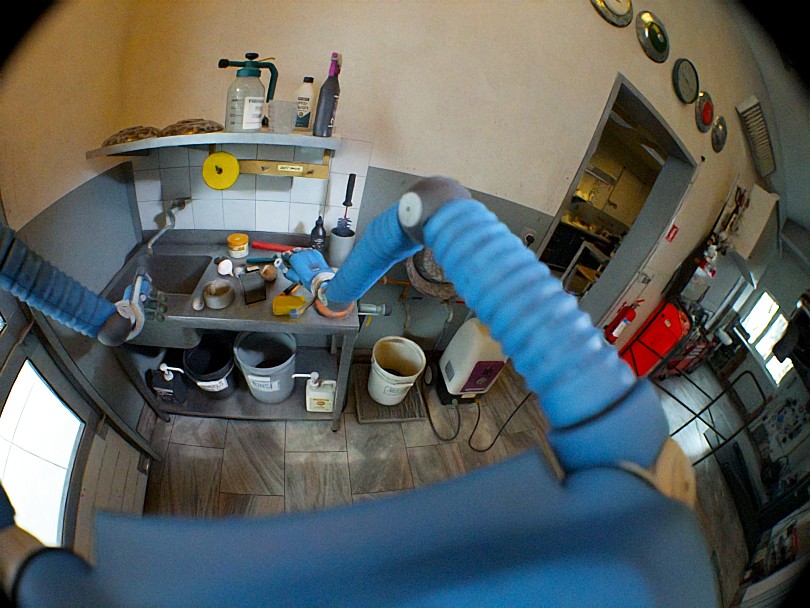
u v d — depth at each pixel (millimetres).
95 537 70
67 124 299
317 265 806
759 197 1058
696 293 2252
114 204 729
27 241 302
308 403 1335
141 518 97
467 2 550
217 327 822
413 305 1619
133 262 870
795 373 1648
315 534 131
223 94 678
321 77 732
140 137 515
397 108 868
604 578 60
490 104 884
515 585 72
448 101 867
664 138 1040
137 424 999
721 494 1479
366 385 1771
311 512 141
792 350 828
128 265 848
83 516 411
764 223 1079
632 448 171
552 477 191
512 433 1788
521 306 256
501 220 1303
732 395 3358
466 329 1582
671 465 158
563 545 97
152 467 1013
